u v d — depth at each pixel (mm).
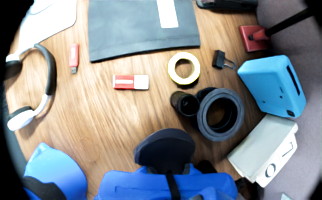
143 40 250
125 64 263
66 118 257
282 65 173
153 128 286
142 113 279
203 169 283
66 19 225
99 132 271
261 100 281
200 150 306
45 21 214
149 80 273
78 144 267
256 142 279
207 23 274
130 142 283
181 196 159
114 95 267
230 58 290
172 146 239
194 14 256
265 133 277
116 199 154
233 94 248
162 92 279
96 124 269
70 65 238
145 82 261
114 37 242
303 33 182
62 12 220
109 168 283
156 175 213
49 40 228
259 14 286
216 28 277
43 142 253
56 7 214
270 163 228
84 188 267
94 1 223
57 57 238
